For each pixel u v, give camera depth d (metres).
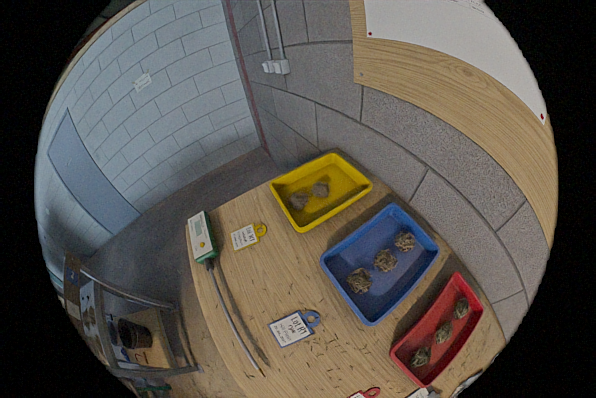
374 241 0.364
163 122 1.318
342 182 0.505
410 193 0.399
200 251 0.370
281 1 0.353
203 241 0.391
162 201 1.826
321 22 0.321
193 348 0.660
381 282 0.295
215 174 2.000
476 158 0.176
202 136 1.711
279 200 0.445
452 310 0.181
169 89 1.144
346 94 0.444
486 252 0.174
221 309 0.294
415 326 0.180
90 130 0.645
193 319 0.851
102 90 0.550
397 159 0.395
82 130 0.533
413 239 0.331
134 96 0.914
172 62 0.973
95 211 1.075
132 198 1.504
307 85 0.594
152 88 1.010
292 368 0.191
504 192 0.121
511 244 0.095
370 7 0.170
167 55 0.886
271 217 0.459
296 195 0.460
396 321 0.225
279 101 0.929
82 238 0.897
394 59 0.229
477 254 0.203
